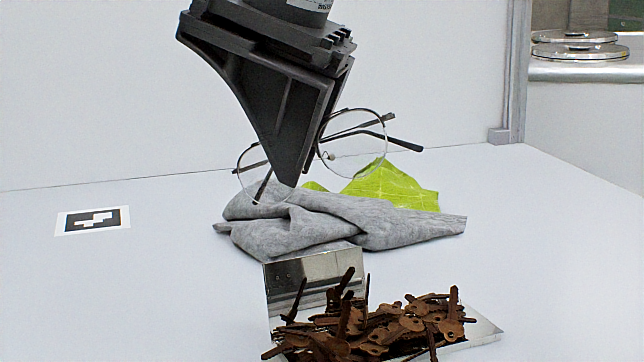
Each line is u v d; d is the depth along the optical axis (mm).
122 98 1195
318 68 462
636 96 1783
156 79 1201
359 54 1280
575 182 1151
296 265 705
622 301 775
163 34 1185
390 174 1128
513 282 824
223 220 1035
